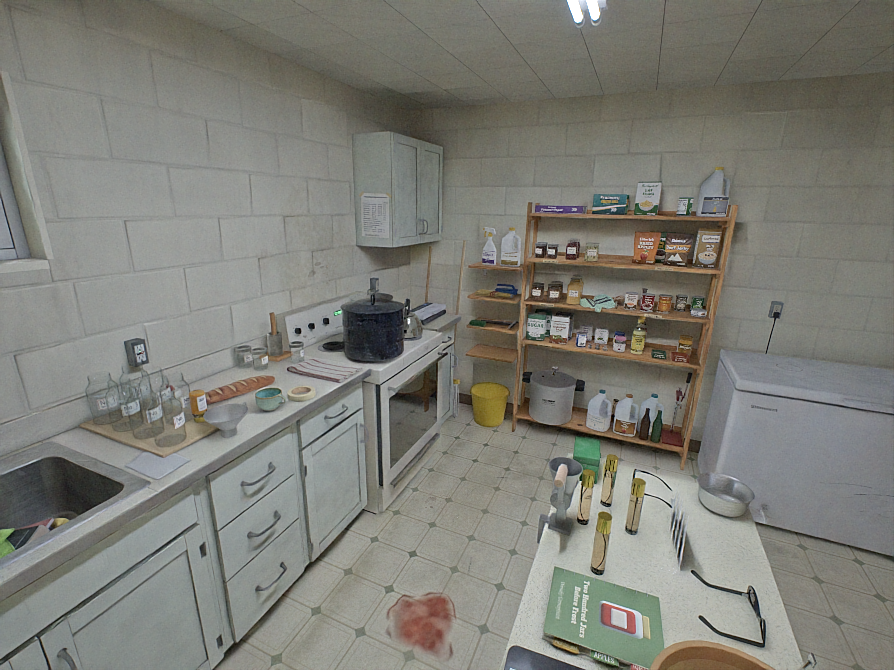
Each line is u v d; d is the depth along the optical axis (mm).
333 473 2044
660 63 2159
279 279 2340
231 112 1943
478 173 3235
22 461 1327
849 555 2201
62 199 1423
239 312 2129
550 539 1269
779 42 1864
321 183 2542
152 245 1706
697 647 773
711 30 1751
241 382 1816
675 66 2200
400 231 2864
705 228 2548
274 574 1747
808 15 1602
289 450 1729
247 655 1669
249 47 1983
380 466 2318
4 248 1391
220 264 1997
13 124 1291
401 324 2254
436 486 2688
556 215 2803
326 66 2292
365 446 2305
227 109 1923
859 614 1880
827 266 2530
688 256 2810
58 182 1407
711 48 1946
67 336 1487
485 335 3557
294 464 1798
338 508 2123
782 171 2504
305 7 1604
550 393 3092
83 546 1046
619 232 2942
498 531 2325
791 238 2566
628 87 2597
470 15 1648
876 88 2259
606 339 3076
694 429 3072
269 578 1723
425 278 3650
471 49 2007
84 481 1328
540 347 3387
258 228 2167
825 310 2588
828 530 2236
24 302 1370
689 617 1033
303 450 1809
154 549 1256
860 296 2507
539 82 2522
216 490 1429
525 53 2048
